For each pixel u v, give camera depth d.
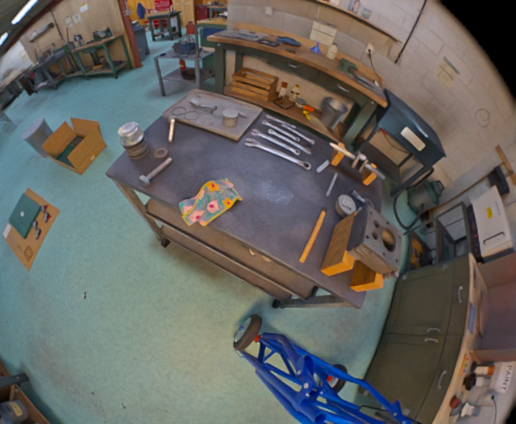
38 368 1.130
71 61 2.233
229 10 0.894
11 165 1.836
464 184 0.760
